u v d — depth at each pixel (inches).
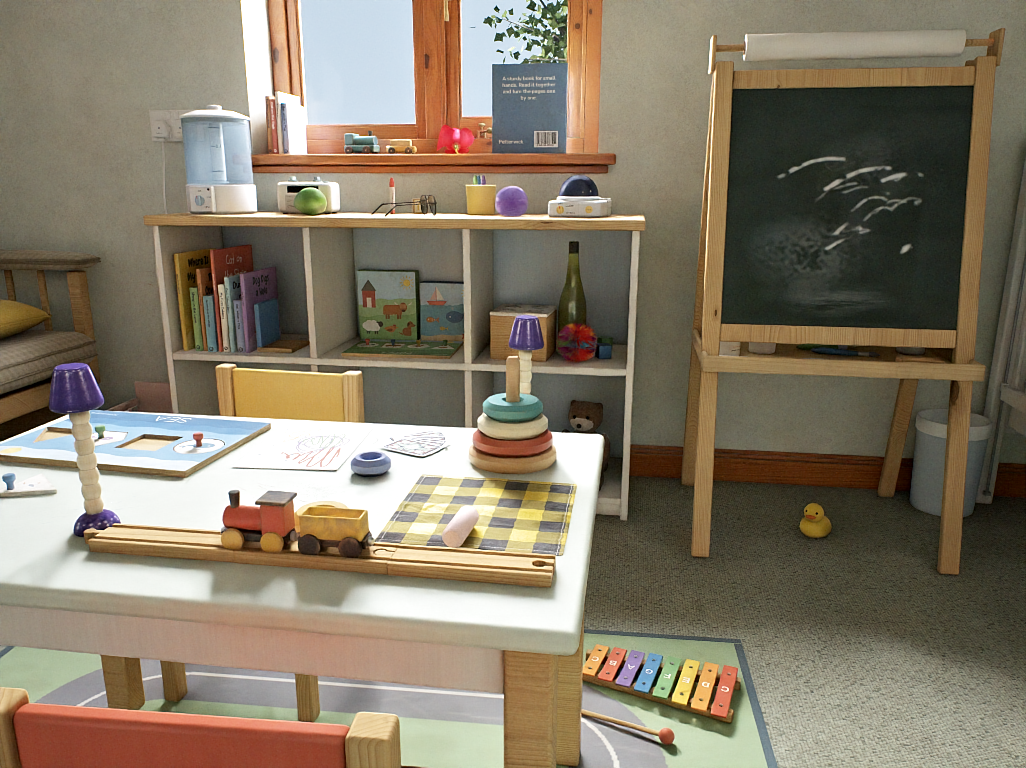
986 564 71.80
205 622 25.92
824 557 73.07
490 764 46.59
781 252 70.11
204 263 87.61
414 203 85.51
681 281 87.61
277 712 51.13
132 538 29.24
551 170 86.18
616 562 71.99
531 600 25.90
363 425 44.69
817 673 55.68
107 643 28.13
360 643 26.52
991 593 66.69
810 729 49.94
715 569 70.73
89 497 30.45
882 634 60.54
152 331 98.94
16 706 19.64
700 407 71.77
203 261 87.39
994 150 79.69
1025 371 81.88
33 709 19.53
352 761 18.37
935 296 68.47
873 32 67.84
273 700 52.32
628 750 47.77
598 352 81.46
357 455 37.33
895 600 65.52
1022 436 86.28
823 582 68.46
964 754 47.78
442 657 26.18
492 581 26.93
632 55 82.55
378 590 26.51
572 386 91.23
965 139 67.30
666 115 83.52
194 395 88.63
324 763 18.75
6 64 93.05
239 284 84.64
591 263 87.36
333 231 84.70
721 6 80.14
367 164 88.31
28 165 95.84
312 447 40.80
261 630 27.00
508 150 89.19
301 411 55.21
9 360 80.47
